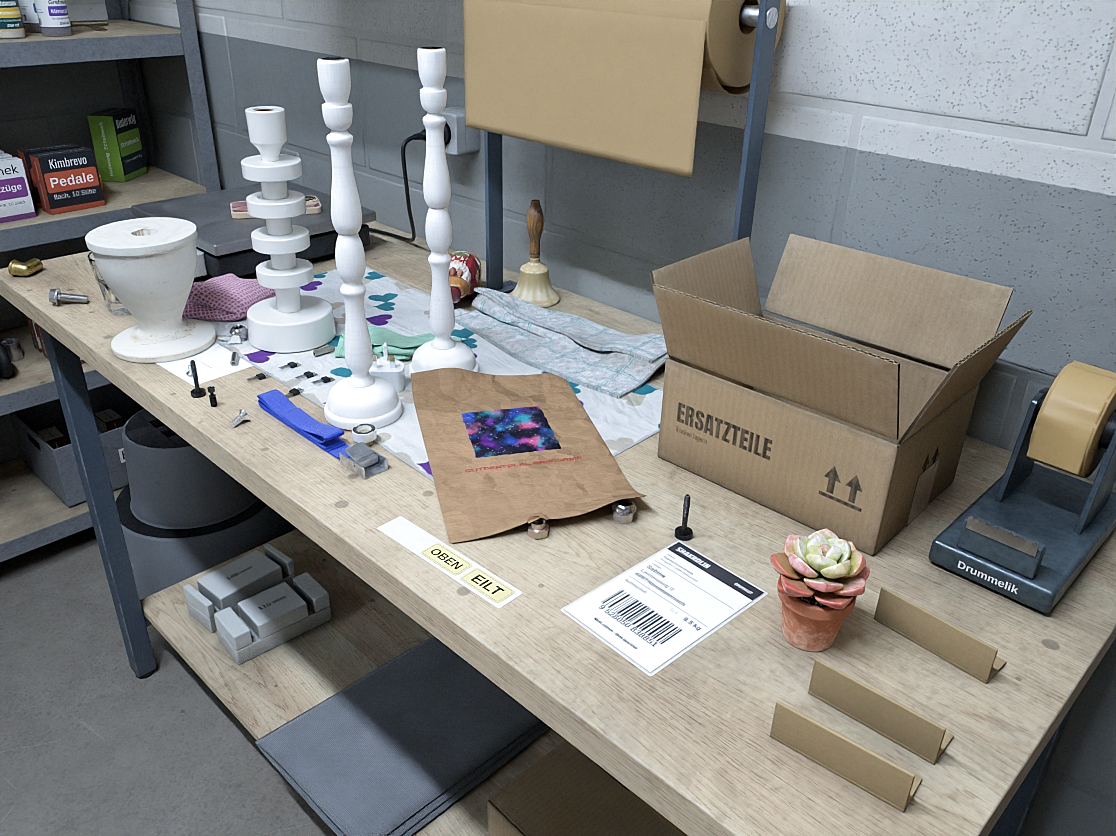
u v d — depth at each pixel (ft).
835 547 2.346
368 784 4.816
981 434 3.493
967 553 2.688
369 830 4.567
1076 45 2.861
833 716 2.230
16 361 7.108
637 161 3.526
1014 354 3.307
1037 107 2.995
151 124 7.900
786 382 2.781
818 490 2.867
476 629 2.478
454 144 4.871
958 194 3.264
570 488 3.110
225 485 6.789
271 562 6.203
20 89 7.136
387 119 5.501
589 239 4.639
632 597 2.607
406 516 2.948
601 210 4.509
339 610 6.127
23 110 7.200
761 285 3.985
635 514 2.989
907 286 3.170
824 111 3.523
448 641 2.565
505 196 4.974
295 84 6.089
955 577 2.731
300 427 3.400
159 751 5.739
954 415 2.928
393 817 4.638
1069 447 2.706
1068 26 2.859
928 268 3.129
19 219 6.425
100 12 7.350
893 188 3.425
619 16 3.370
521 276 4.623
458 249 5.419
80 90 7.442
